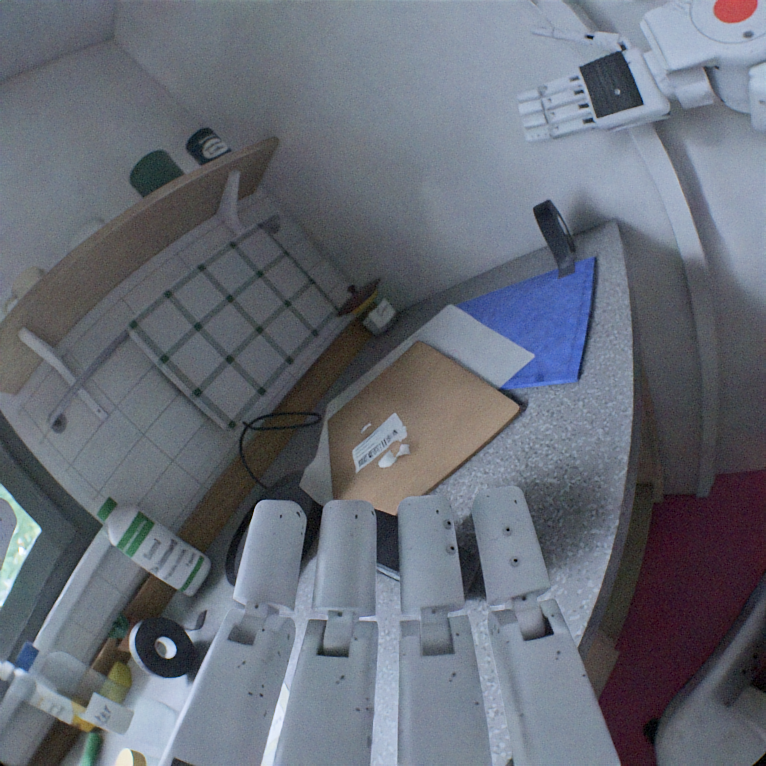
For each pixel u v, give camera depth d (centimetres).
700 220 28.9
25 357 30.0
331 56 36.3
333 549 6.5
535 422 22.6
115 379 45.4
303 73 40.7
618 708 30.7
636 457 16.4
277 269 61.4
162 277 52.7
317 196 63.8
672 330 40.7
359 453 37.2
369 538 6.8
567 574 12.6
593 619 10.3
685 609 38.8
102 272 38.9
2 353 23.2
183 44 38.8
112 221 33.1
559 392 22.9
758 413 37.3
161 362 45.9
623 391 18.1
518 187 41.6
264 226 60.7
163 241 50.6
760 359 32.0
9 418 30.4
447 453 26.6
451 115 37.7
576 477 16.7
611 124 18.7
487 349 34.6
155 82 49.8
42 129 30.6
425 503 7.3
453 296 57.9
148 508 45.2
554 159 35.0
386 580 20.5
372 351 67.1
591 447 17.3
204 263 52.6
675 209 27.3
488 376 30.8
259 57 39.7
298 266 64.4
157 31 35.2
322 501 33.3
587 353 23.3
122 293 47.4
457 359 37.9
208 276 52.7
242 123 55.4
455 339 42.4
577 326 26.0
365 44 32.6
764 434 37.7
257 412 61.4
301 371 68.6
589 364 22.4
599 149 29.8
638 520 59.0
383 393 45.0
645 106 14.2
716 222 26.8
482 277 54.8
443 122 39.3
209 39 37.1
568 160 33.8
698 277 30.8
